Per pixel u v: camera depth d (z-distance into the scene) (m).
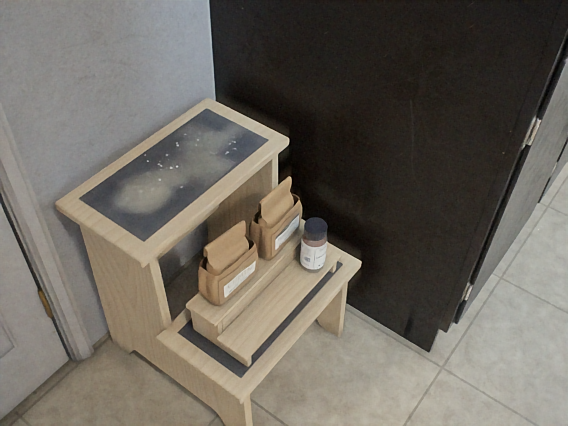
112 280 1.113
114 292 1.145
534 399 1.278
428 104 0.960
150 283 1.010
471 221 1.047
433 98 0.948
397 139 1.041
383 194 1.140
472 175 0.989
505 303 1.441
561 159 1.441
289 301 1.095
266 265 1.098
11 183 0.935
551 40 0.786
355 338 1.366
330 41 1.006
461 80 0.899
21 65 0.869
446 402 1.268
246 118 1.166
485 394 1.283
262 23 1.075
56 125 0.971
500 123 0.902
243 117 1.167
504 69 0.848
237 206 1.304
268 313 1.077
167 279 1.463
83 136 1.029
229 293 1.020
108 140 1.082
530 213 1.439
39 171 0.986
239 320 1.065
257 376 1.040
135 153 1.090
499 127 0.907
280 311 1.080
